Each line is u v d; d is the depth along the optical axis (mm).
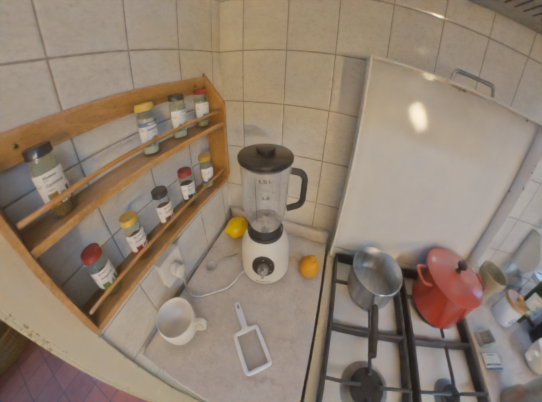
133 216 306
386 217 566
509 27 236
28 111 129
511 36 243
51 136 160
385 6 343
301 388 376
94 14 170
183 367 383
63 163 191
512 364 316
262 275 533
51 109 157
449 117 369
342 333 497
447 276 430
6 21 79
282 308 545
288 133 610
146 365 409
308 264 601
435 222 513
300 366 418
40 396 571
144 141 310
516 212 431
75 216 181
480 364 348
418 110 394
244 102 598
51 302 175
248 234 561
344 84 483
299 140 610
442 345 411
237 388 367
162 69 344
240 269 645
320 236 749
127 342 347
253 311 531
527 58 244
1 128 103
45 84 140
